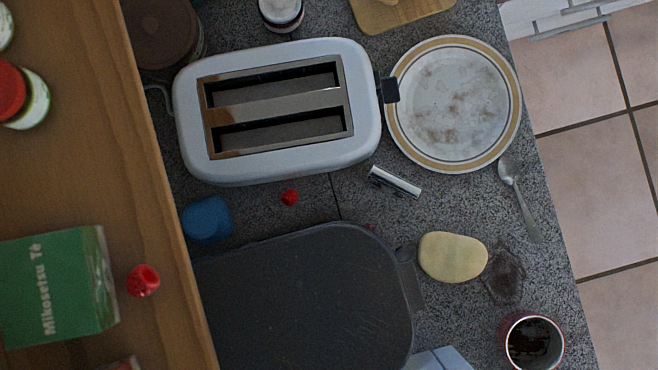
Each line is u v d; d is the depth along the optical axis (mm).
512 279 1550
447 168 1534
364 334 1207
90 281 757
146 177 834
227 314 1208
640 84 2480
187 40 1399
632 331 2465
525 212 1548
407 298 1211
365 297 1209
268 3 1477
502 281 1550
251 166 1364
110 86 836
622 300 2467
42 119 822
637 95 2479
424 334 1548
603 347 2464
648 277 2469
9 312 752
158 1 1400
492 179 1554
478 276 1550
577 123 2479
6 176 834
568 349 1548
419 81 1550
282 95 1437
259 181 1466
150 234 833
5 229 833
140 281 810
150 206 833
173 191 1554
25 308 752
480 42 1539
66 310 752
